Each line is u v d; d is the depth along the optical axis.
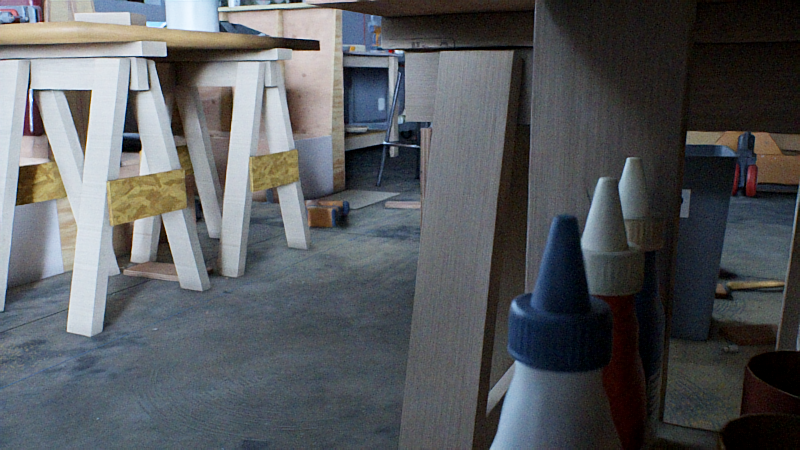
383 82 7.123
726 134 4.056
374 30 5.532
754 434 0.283
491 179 0.767
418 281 0.798
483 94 0.777
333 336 1.824
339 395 1.488
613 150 0.416
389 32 0.844
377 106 7.050
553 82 0.424
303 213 2.692
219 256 2.392
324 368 1.625
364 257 2.613
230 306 2.063
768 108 0.701
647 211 0.361
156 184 1.975
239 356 1.696
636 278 0.287
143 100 1.969
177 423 1.370
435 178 0.796
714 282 1.741
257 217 3.353
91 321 1.828
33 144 2.357
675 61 0.392
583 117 0.420
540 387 0.220
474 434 0.760
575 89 0.419
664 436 0.414
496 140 0.767
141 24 1.919
